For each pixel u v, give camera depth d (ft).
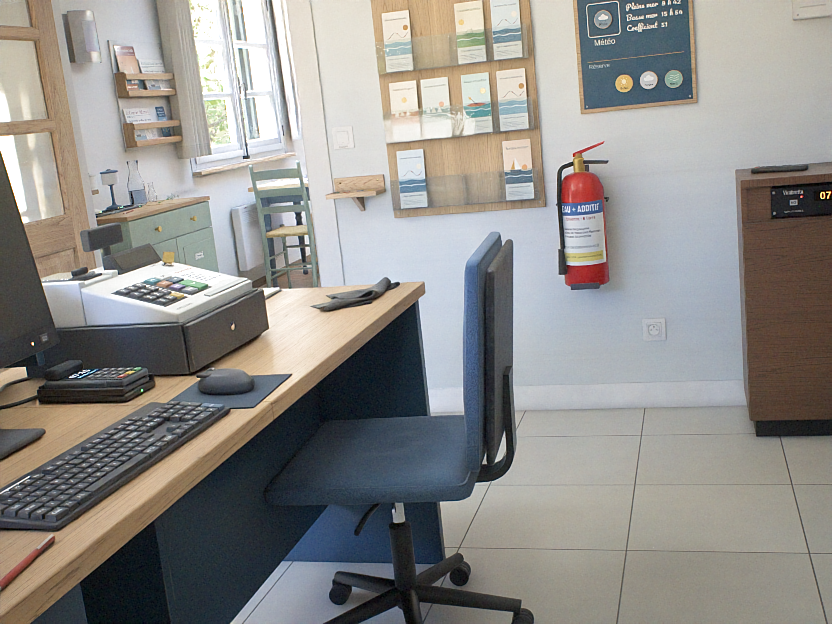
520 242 12.404
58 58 13.333
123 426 4.877
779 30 11.142
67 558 3.603
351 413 8.729
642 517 9.354
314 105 12.638
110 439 4.716
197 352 6.059
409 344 8.451
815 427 10.904
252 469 7.418
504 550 8.982
